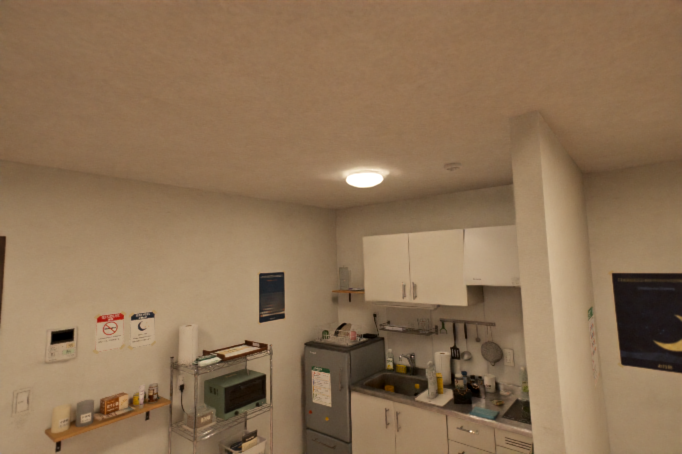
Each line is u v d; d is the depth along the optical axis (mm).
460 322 2981
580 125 1576
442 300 2735
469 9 821
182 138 1597
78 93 1172
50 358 1936
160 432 2352
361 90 1188
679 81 1209
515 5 815
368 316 3562
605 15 863
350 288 3489
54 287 1988
